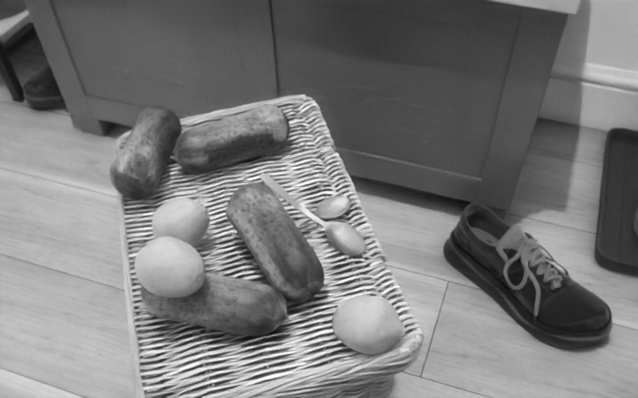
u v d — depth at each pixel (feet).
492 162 3.253
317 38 3.044
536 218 3.688
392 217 3.696
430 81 3.021
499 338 3.149
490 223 3.356
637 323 3.204
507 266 3.110
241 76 3.387
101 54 3.600
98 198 3.818
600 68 3.931
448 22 2.740
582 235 3.600
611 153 4.039
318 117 2.584
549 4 2.420
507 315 3.240
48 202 3.800
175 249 1.691
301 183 2.352
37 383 2.996
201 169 2.304
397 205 3.761
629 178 3.884
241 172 2.413
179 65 3.471
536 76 2.797
